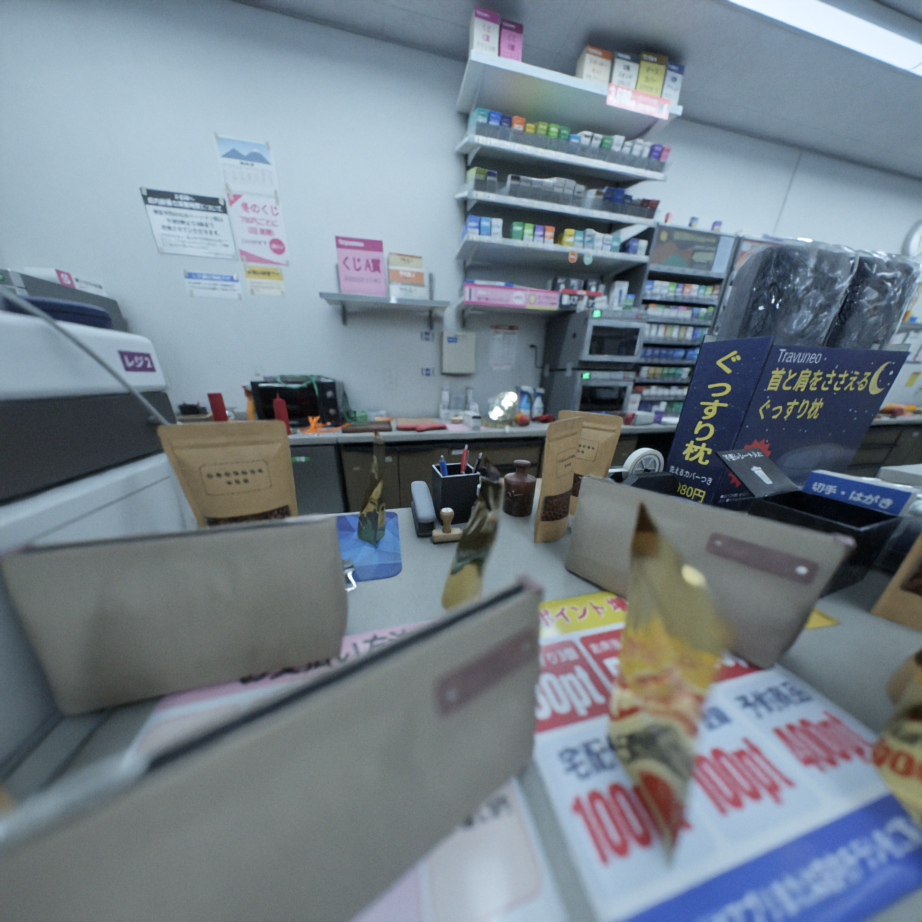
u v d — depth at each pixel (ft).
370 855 0.423
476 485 1.732
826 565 0.782
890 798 0.627
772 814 0.601
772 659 0.870
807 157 6.777
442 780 0.492
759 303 1.654
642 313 5.530
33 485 0.808
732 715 0.778
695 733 0.397
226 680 0.820
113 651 0.709
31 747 0.689
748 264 1.691
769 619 0.854
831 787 0.642
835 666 0.922
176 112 4.408
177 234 4.880
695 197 6.535
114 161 4.443
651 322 6.508
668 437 6.716
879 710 0.799
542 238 5.254
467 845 0.556
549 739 0.721
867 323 1.772
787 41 4.591
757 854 0.550
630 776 0.645
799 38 4.549
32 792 0.609
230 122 4.567
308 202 5.107
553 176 5.787
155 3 4.019
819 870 0.533
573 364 5.853
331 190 5.119
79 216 4.564
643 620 0.612
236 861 0.332
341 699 0.395
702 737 0.729
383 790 0.419
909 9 4.179
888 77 5.111
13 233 4.474
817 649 0.980
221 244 5.046
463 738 0.512
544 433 5.501
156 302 5.129
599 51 4.556
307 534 0.811
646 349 6.577
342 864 0.399
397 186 5.302
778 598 0.845
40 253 4.611
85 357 0.957
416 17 4.348
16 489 0.771
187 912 0.310
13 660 0.683
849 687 0.859
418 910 0.488
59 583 0.678
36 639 0.675
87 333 0.972
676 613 0.468
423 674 0.458
